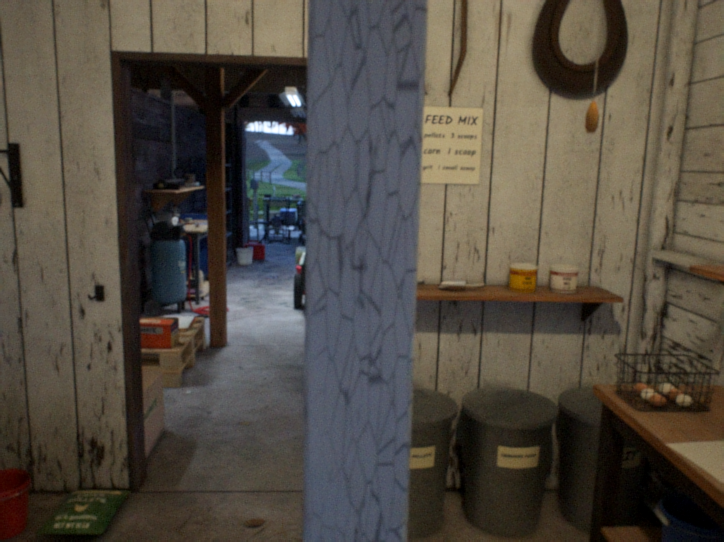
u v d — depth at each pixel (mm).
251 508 3052
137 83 7861
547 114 2958
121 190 2915
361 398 503
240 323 6538
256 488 3242
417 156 472
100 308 3009
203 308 7104
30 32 2777
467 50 2887
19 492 2746
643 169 3041
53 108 2838
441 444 2796
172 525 2893
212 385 4711
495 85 2924
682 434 1996
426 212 3009
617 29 2789
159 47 2814
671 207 3011
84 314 3010
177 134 8336
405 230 481
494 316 3116
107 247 2960
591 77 2819
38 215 2917
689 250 2895
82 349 3039
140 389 3208
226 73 7895
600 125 2979
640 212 3065
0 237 2926
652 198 3044
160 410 3803
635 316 3156
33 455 3120
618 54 2813
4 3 2751
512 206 3024
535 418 2758
